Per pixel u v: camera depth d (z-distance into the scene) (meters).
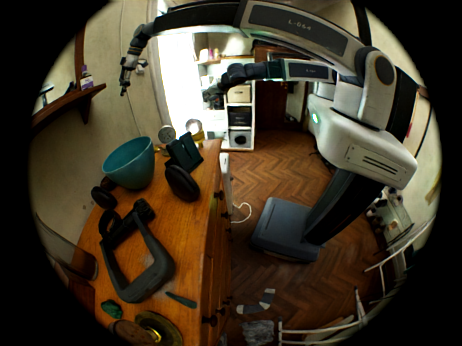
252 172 1.694
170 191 0.322
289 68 0.319
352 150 0.154
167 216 0.260
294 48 0.174
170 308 0.101
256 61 1.783
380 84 0.080
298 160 1.849
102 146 0.329
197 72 1.316
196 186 0.266
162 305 0.102
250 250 0.924
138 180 0.278
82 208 0.206
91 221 0.206
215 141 0.528
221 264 0.456
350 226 0.898
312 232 0.629
